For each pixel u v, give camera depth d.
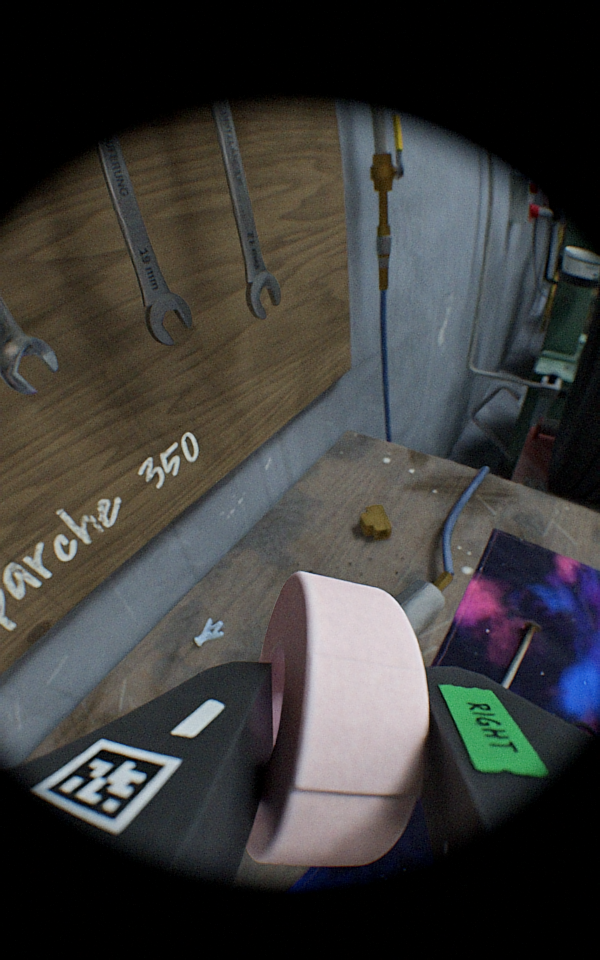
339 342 0.575
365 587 0.089
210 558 0.543
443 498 0.566
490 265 1.307
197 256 0.321
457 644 0.399
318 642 0.065
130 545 0.384
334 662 0.062
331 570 0.501
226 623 0.466
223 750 0.051
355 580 0.484
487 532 0.506
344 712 0.057
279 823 0.053
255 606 0.478
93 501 0.330
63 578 0.330
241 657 0.430
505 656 0.378
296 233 0.409
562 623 0.391
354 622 0.071
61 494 0.301
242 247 0.316
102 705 0.405
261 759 0.070
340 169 0.422
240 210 0.295
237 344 0.404
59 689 0.391
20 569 0.291
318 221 0.430
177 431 0.381
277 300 0.369
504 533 0.498
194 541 0.499
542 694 0.340
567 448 0.579
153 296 0.265
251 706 0.064
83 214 0.230
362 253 0.572
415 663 0.066
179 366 0.353
